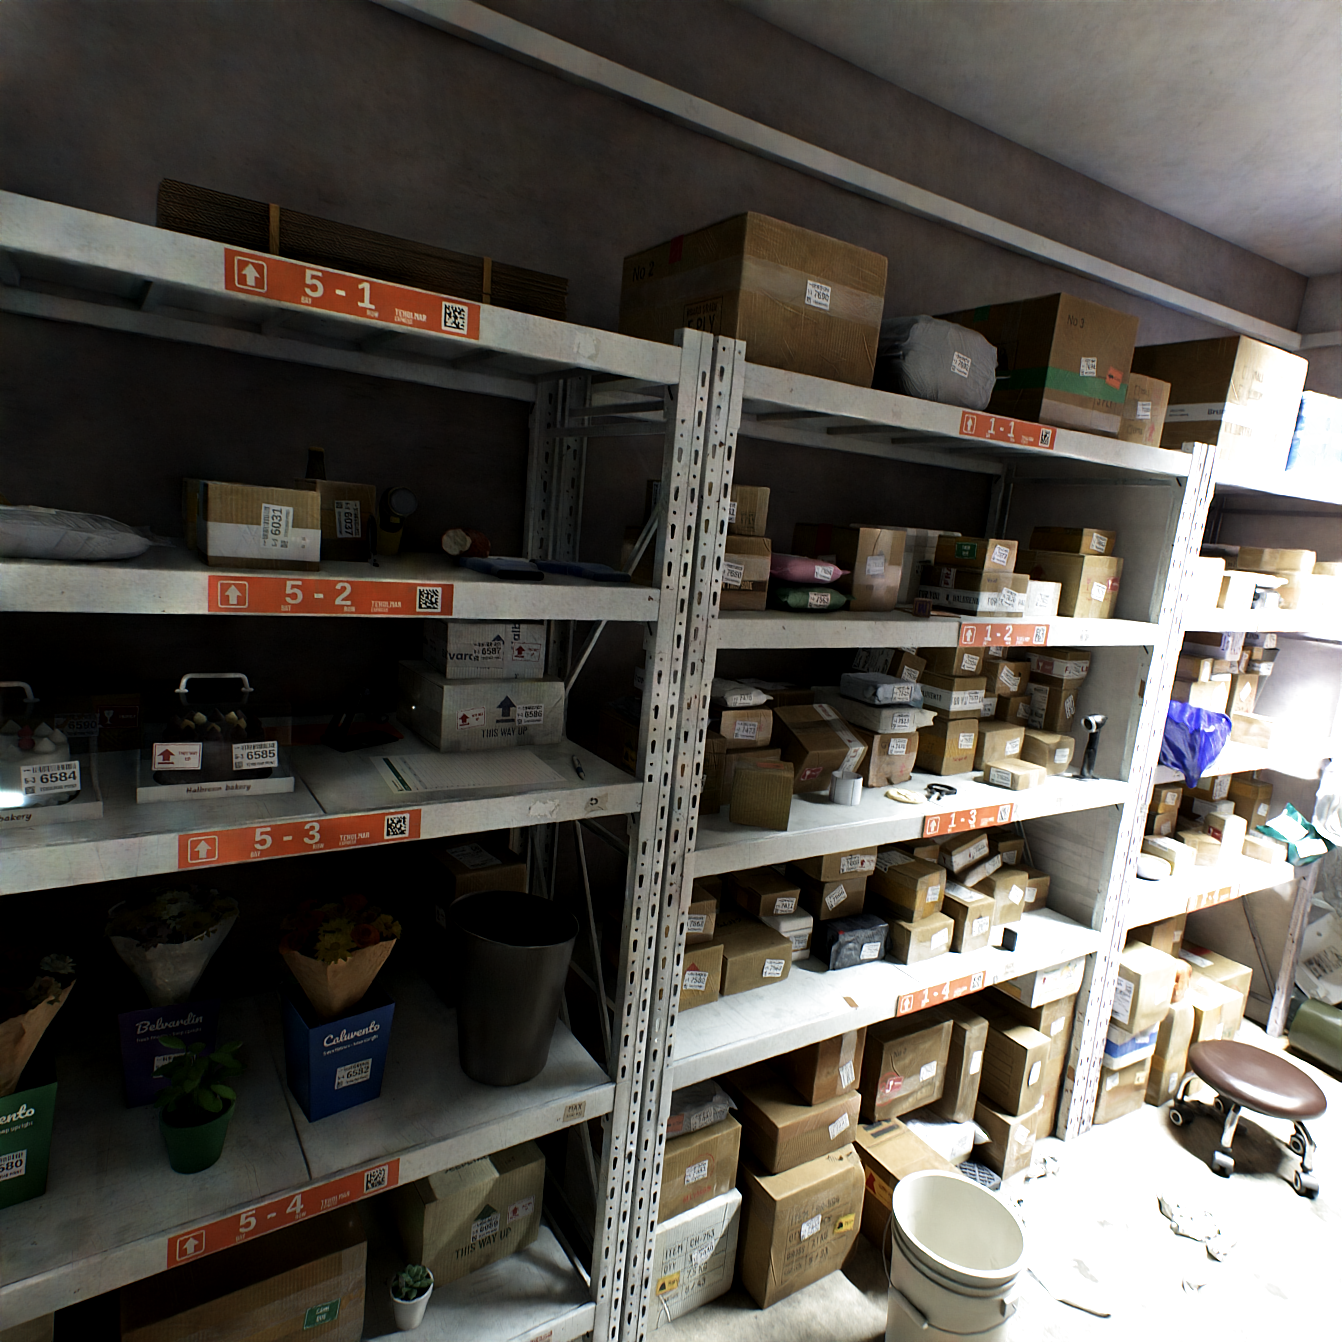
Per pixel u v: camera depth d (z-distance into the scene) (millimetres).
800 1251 2061
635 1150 1760
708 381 1505
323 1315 1605
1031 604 2323
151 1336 1452
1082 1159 2635
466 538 1660
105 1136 1471
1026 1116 2519
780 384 1588
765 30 2127
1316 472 2827
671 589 1547
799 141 2190
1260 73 2196
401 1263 1833
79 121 1488
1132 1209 2463
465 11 1730
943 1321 1791
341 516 1480
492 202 1861
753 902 2206
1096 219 2901
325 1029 1499
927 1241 2019
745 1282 2083
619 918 2071
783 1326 2001
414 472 1879
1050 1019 2590
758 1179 2043
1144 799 2574
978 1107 2558
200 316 1594
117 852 1162
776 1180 2046
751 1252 2059
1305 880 3324
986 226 2589
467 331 1271
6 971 1289
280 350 1657
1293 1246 2404
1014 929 2547
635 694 1980
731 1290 2076
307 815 1296
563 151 1921
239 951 1879
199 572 1148
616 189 2002
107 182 1520
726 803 1978
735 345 1521
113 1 1485
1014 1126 2487
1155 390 2327
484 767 1593
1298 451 2765
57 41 1457
